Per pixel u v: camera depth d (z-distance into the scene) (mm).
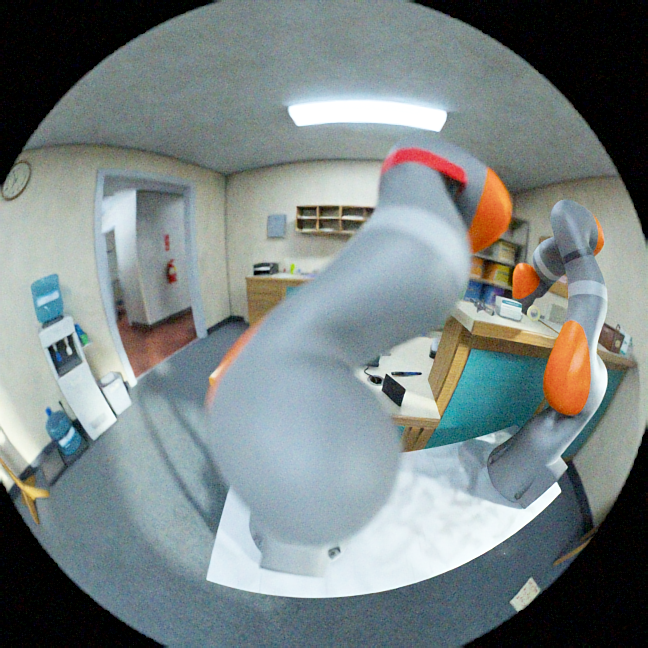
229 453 116
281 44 280
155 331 2839
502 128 519
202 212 2182
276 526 98
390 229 154
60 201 463
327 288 171
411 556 231
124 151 821
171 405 1441
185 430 1235
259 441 109
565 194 566
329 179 2134
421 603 247
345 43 270
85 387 851
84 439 779
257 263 2614
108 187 1371
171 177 1505
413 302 154
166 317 3220
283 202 2390
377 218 175
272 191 2354
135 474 786
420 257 142
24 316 392
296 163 2122
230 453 116
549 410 283
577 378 170
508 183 1278
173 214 2828
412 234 145
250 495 102
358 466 105
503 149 760
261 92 724
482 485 348
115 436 983
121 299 3932
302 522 90
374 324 175
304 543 101
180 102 590
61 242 626
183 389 1654
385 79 535
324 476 98
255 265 2569
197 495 809
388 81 548
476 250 251
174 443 1107
